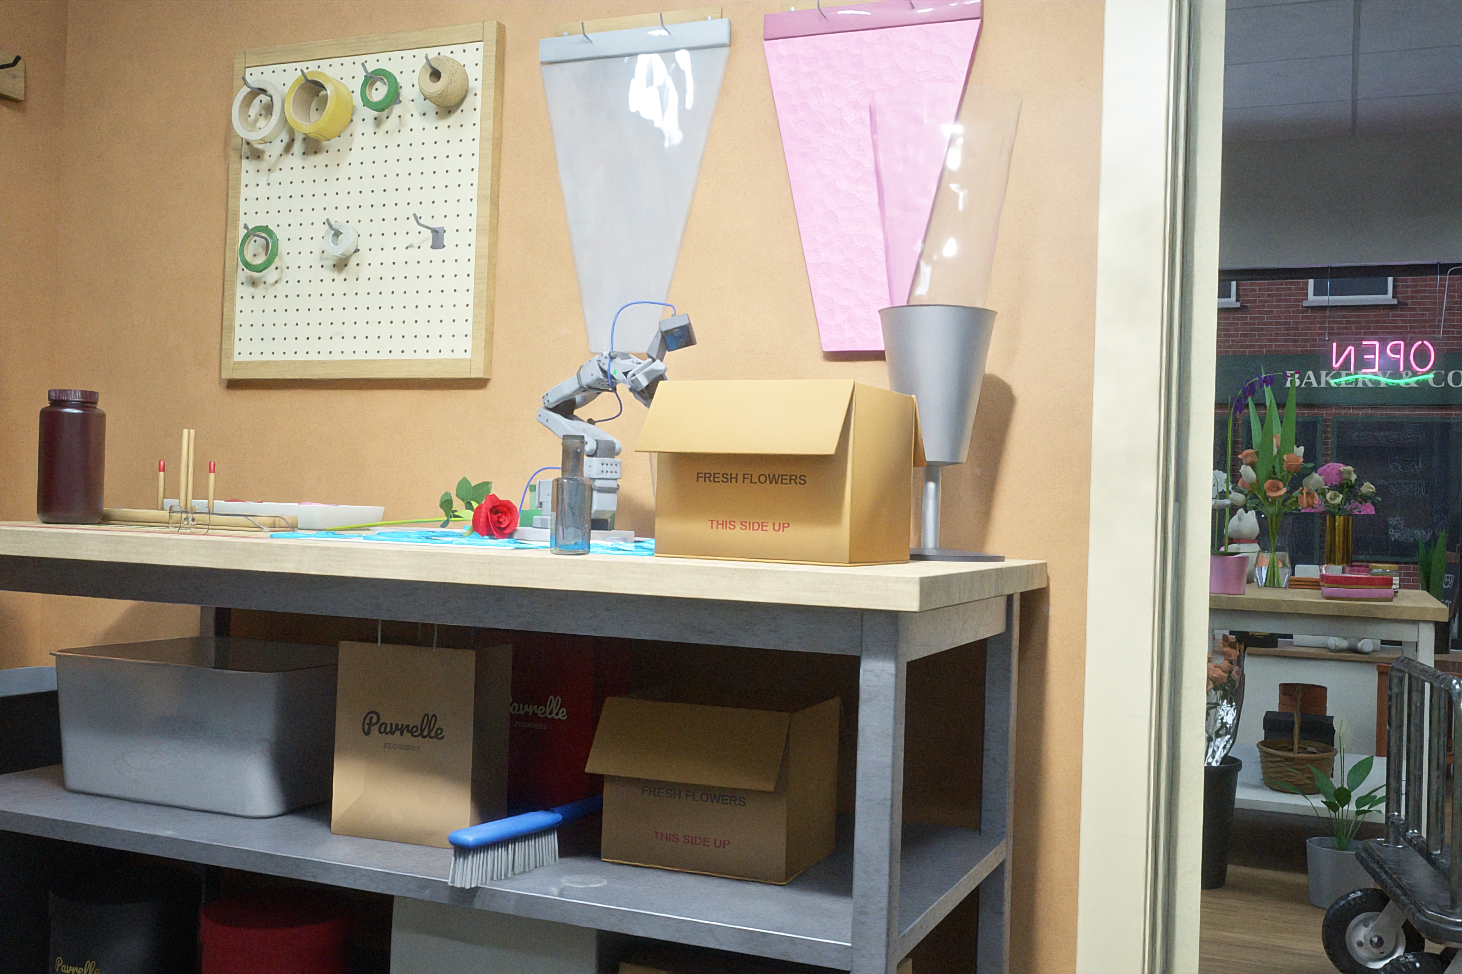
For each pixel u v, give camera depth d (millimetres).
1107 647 1984
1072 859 2009
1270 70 5477
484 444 2406
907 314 1874
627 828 1744
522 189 2393
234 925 1926
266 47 2578
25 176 2730
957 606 1709
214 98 2659
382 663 1832
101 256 2756
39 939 2370
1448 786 5386
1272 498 4367
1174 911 2079
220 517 2103
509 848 1671
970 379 1884
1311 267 6463
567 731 2002
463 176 2410
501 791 1866
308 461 2548
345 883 1701
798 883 1685
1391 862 2877
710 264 2254
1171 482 2015
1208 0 2101
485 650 1819
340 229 2455
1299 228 6416
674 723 1709
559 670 2010
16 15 2703
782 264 2207
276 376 2545
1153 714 1971
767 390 1573
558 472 2349
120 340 2730
